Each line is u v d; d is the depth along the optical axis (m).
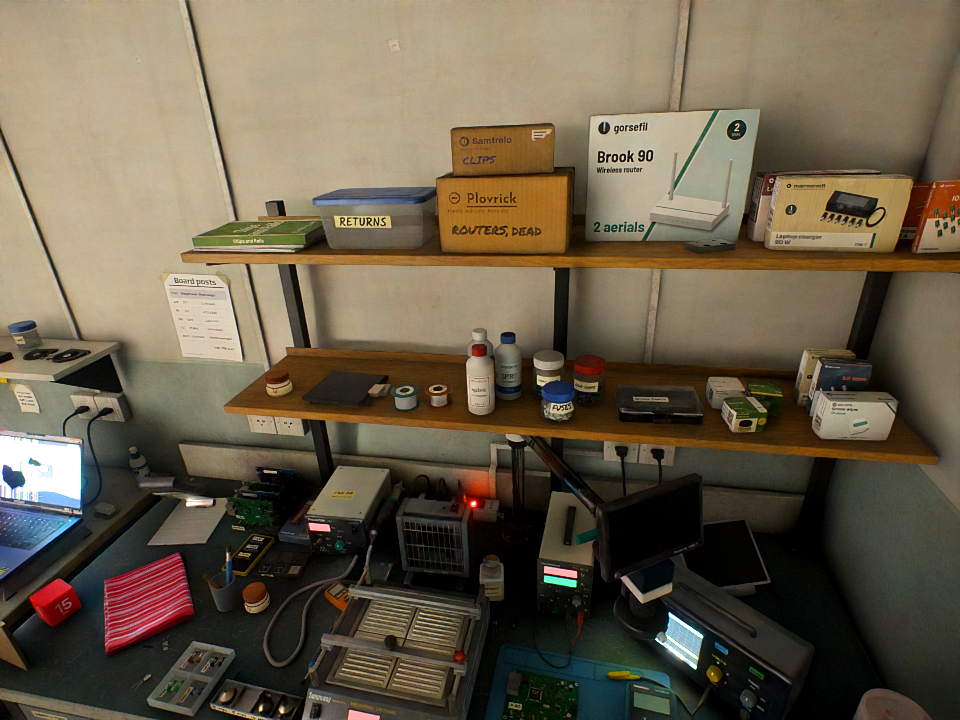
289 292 1.270
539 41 1.017
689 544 0.845
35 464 1.476
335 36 1.083
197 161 1.256
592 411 1.029
